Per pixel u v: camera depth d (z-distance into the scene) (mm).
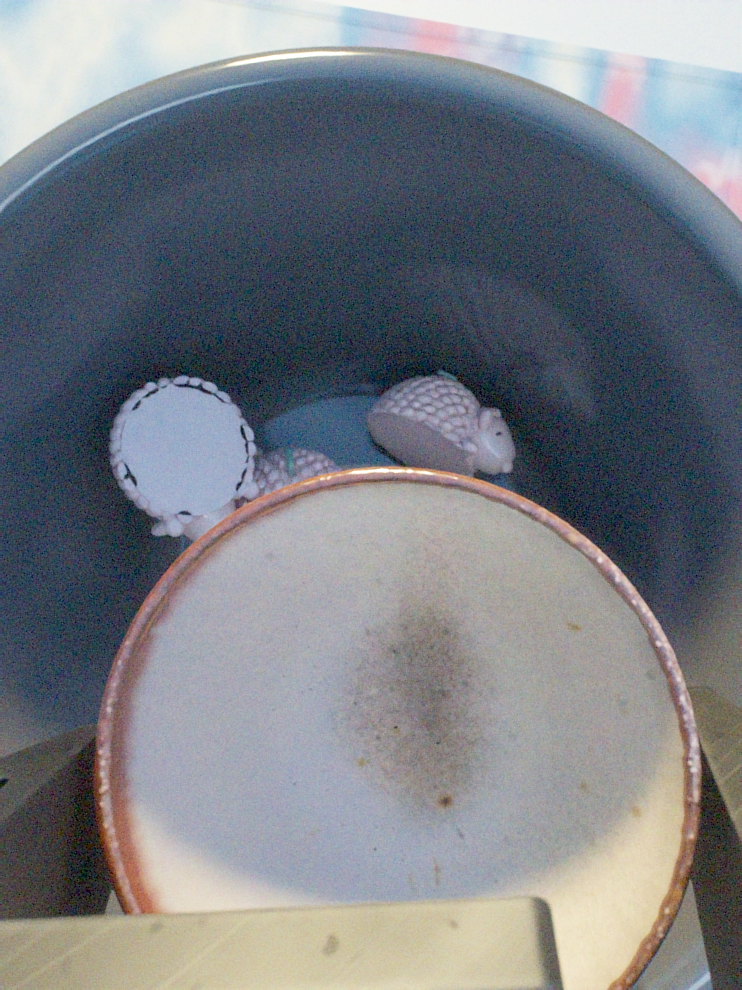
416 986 61
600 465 423
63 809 106
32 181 278
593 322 357
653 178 278
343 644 156
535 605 139
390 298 423
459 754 153
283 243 369
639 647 112
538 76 538
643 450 378
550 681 144
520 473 504
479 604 149
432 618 155
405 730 154
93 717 385
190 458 389
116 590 447
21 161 277
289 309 428
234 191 327
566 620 134
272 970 63
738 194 530
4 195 277
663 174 277
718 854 104
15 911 93
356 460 509
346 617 154
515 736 151
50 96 536
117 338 370
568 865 129
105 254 324
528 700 149
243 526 116
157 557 492
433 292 408
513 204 323
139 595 473
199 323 404
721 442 321
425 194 335
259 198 335
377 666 157
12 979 64
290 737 152
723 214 276
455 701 154
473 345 443
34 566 373
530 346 410
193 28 540
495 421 456
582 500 456
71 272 319
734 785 102
